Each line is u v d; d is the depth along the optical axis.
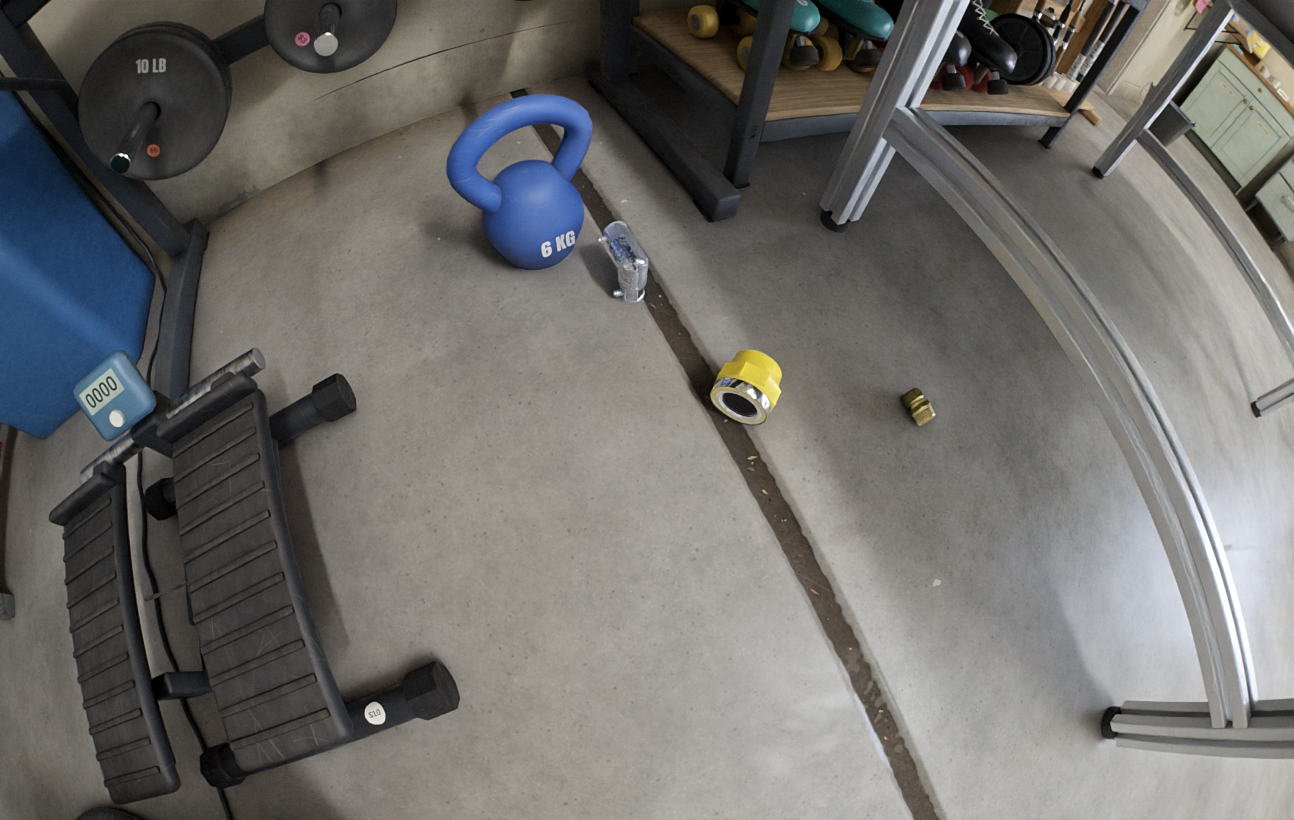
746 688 0.391
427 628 0.402
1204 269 0.756
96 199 0.424
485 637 0.403
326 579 0.413
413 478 0.457
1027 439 0.495
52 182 0.291
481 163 0.644
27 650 0.310
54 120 0.229
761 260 0.578
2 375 0.305
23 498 0.401
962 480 0.472
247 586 0.240
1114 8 0.656
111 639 0.210
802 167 0.664
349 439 0.470
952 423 0.499
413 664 0.388
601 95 0.727
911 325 0.551
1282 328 0.422
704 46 0.593
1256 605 0.376
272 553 0.250
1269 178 1.031
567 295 0.546
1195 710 0.224
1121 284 0.644
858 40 0.523
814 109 0.532
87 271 0.383
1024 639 0.400
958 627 0.409
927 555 0.439
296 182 0.644
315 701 0.218
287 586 0.243
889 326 0.548
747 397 0.438
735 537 0.445
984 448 0.488
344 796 0.329
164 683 0.239
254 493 0.264
